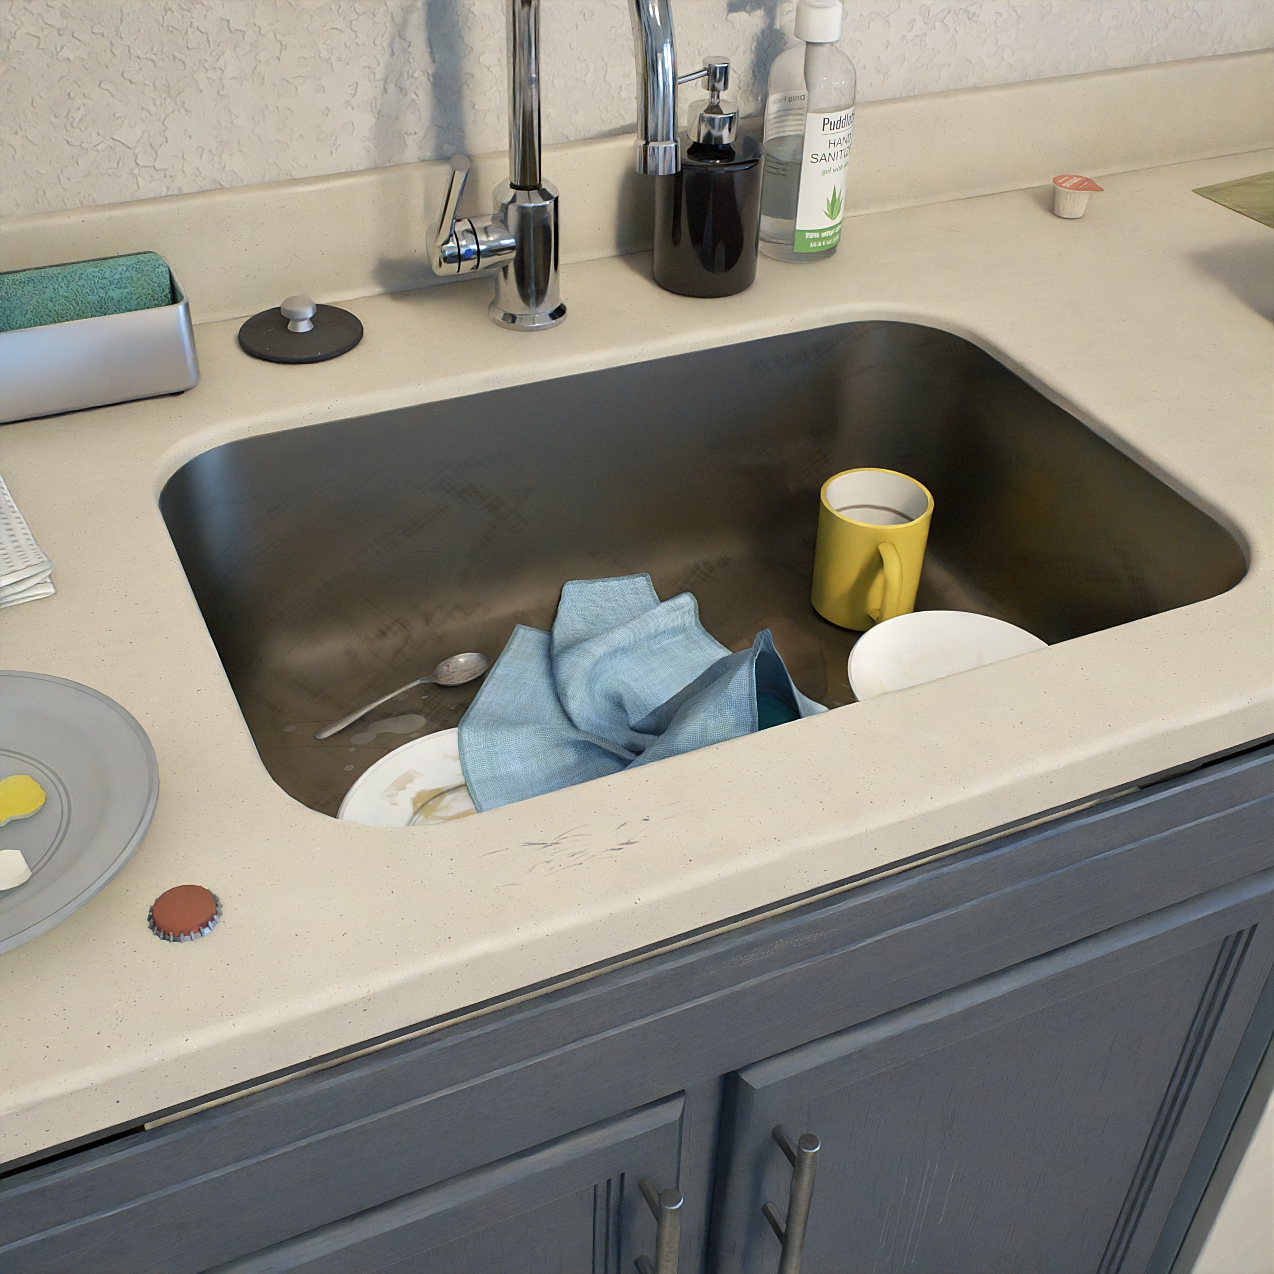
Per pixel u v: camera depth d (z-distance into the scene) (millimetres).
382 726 1066
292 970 639
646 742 1006
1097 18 1314
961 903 825
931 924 820
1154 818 862
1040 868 840
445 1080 721
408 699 1090
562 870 689
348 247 1125
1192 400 1055
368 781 994
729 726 855
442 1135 740
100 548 878
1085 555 1079
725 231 1126
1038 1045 972
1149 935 933
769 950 774
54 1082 593
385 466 1061
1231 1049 1079
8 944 620
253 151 1073
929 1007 878
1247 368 1095
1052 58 1317
